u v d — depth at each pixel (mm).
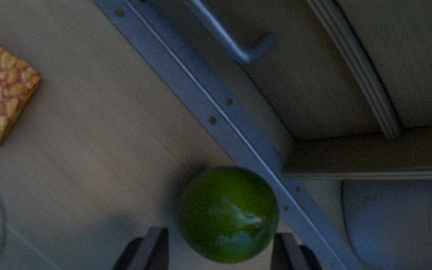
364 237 222
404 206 184
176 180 161
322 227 221
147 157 154
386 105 132
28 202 120
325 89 158
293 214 205
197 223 120
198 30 180
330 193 232
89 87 141
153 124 158
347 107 156
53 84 132
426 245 170
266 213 117
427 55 101
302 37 142
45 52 131
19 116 122
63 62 135
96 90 143
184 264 158
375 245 215
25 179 121
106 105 145
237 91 191
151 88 160
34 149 124
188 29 176
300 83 168
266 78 184
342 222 239
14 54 122
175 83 166
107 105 146
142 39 158
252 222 114
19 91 111
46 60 131
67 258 126
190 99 170
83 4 143
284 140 208
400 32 104
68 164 132
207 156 173
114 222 141
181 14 175
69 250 127
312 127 189
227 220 115
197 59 176
